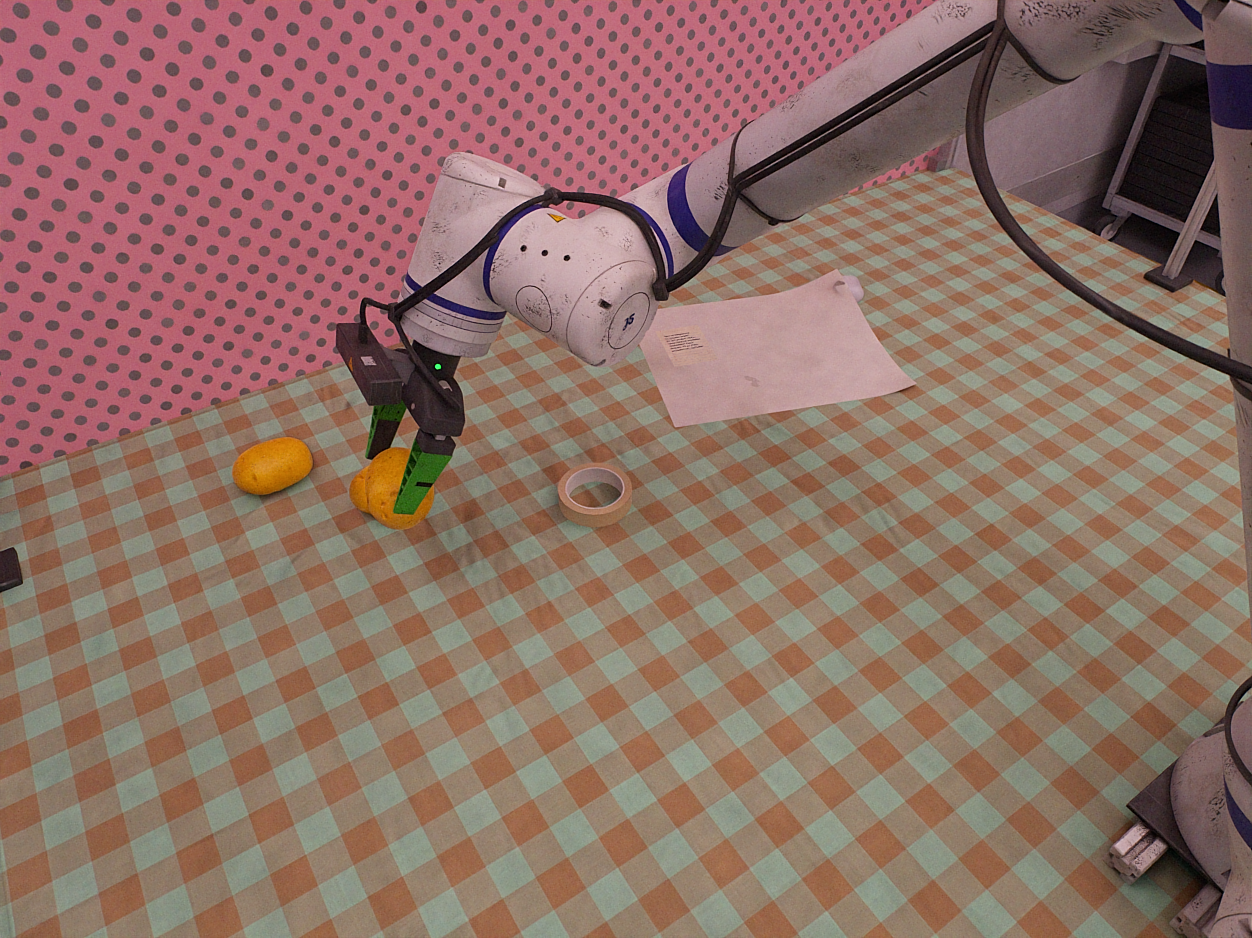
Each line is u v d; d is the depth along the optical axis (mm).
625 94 1389
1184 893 795
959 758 892
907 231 1709
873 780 874
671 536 1113
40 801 846
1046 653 988
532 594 1042
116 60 988
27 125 975
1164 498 1173
